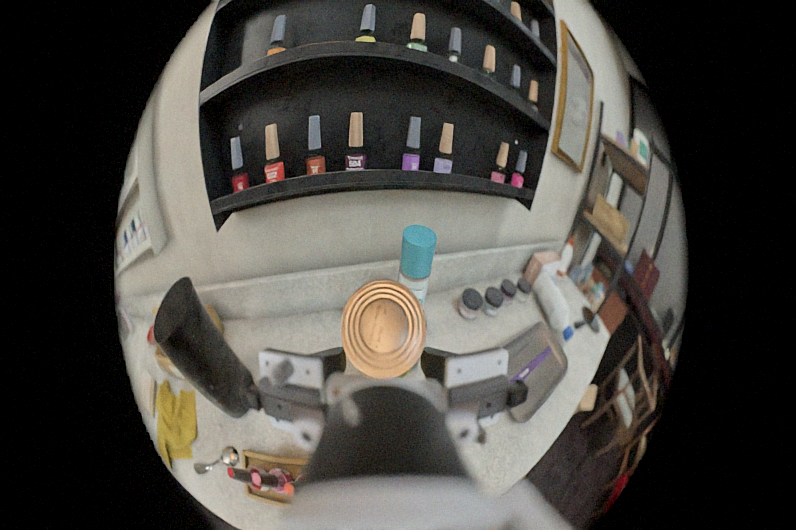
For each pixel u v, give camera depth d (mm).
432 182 256
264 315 327
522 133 301
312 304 354
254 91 141
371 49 137
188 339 92
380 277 370
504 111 267
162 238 126
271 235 278
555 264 482
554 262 469
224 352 161
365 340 144
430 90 227
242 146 177
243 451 129
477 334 373
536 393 264
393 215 339
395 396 54
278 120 184
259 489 101
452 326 385
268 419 197
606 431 485
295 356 87
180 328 81
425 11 142
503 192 302
